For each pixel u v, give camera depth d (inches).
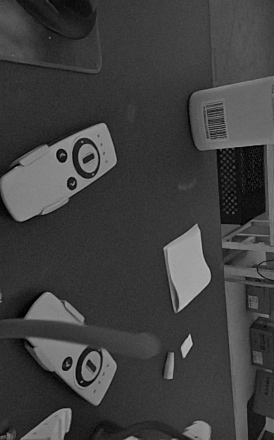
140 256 19.34
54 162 13.55
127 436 4.59
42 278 14.29
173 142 21.65
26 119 13.54
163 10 20.42
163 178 20.90
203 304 25.26
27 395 13.94
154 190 20.22
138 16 18.67
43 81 14.11
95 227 16.55
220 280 27.37
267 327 96.82
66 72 15.00
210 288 26.07
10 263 13.16
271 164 71.70
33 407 14.18
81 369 14.82
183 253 22.63
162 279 21.09
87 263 16.21
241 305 93.08
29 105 13.63
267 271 77.88
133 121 18.56
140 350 2.55
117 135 17.60
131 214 18.63
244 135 21.40
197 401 24.81
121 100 17.77
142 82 19.07
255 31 119.24
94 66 16.13
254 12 117.95
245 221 82.60
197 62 23.64
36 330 2.89
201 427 7.95
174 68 21.48
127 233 18.41
